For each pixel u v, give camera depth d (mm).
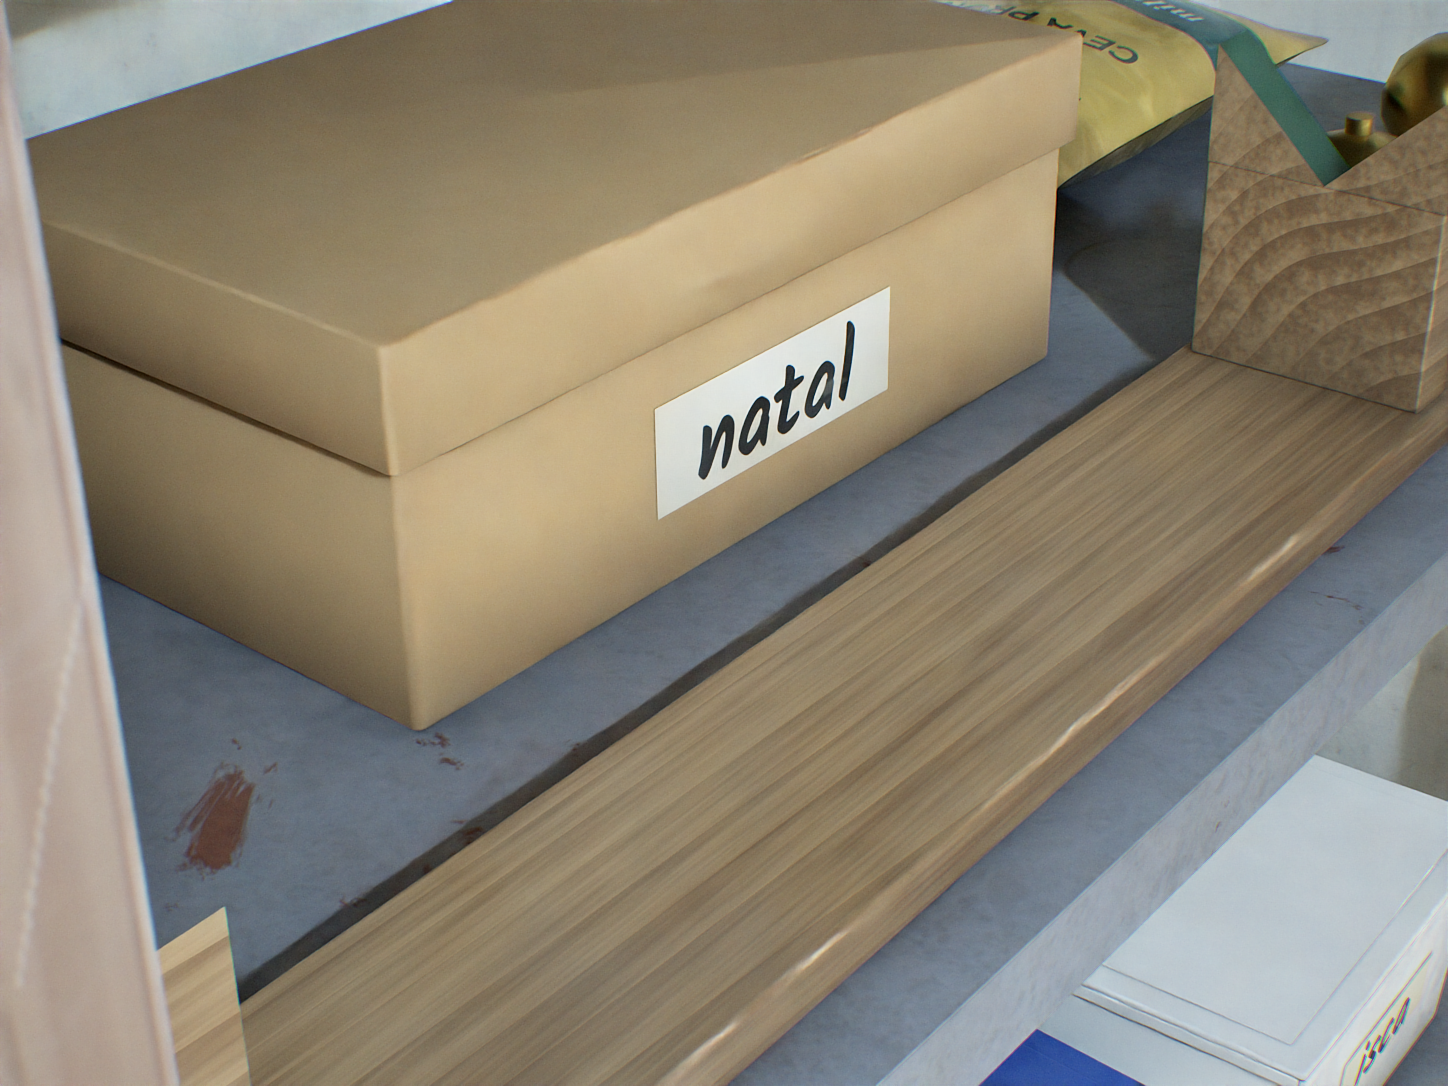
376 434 588
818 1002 537
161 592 690
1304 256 759
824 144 691
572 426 644
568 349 626
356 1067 498
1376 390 762
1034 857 585
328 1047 504
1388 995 987
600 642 674
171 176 673
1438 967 1050
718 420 694
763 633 677
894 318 750
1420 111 962
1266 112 747
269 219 644
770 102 723
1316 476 722
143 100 779
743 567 710
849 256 721
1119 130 936
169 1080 103
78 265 644
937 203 742
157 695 652
